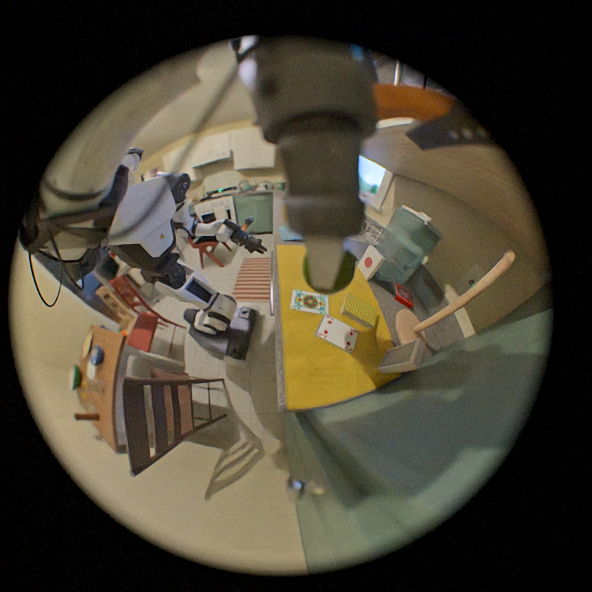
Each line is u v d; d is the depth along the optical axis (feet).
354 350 0.674
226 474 0.646
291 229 0.233
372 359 0.633
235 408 2.475
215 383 2.809
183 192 0.849
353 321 0.788
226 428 2.087
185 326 3.697
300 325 0.766
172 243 1.019
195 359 3.119
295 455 0.515
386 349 0.663
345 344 0.693
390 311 0.849
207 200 4.442
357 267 1.138
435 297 0.734
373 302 0.886
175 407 0.997
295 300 0.862
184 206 1.096
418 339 0.404
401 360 0.434
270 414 2.459
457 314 0.443
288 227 0.239
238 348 2.811
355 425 0.245
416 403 0.181
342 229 0.170
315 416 0.412
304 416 0.563
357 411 0.349
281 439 2.029
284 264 1.080
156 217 0.603
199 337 3.005
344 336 0.722
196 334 3.044
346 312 0.775
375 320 0.728
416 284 1.023
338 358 0.650
